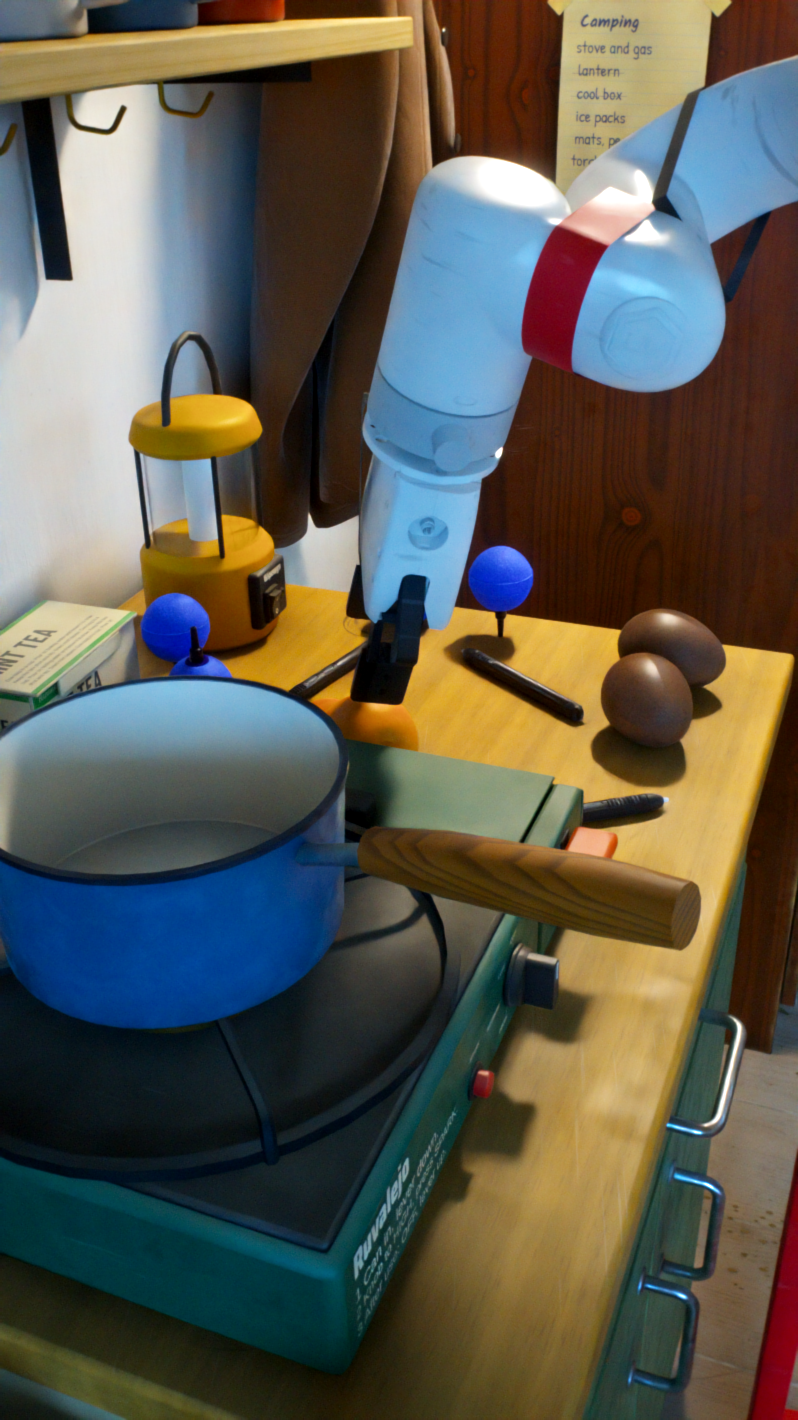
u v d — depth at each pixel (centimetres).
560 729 92.1
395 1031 54.7
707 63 128.7
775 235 133.6
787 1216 108.3
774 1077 177.7
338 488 125.5
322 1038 54.4
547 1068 63.4
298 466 128.6
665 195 59.4
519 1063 63.8
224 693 60.7
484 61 136.6
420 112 114.5
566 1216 55.7
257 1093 48.3
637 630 94.3
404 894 62.9
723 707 94.2
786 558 148.7
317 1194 47.3
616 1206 56.0
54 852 60.8
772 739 91.2
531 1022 66.3
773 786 162.4
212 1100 51.5
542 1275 53.1
